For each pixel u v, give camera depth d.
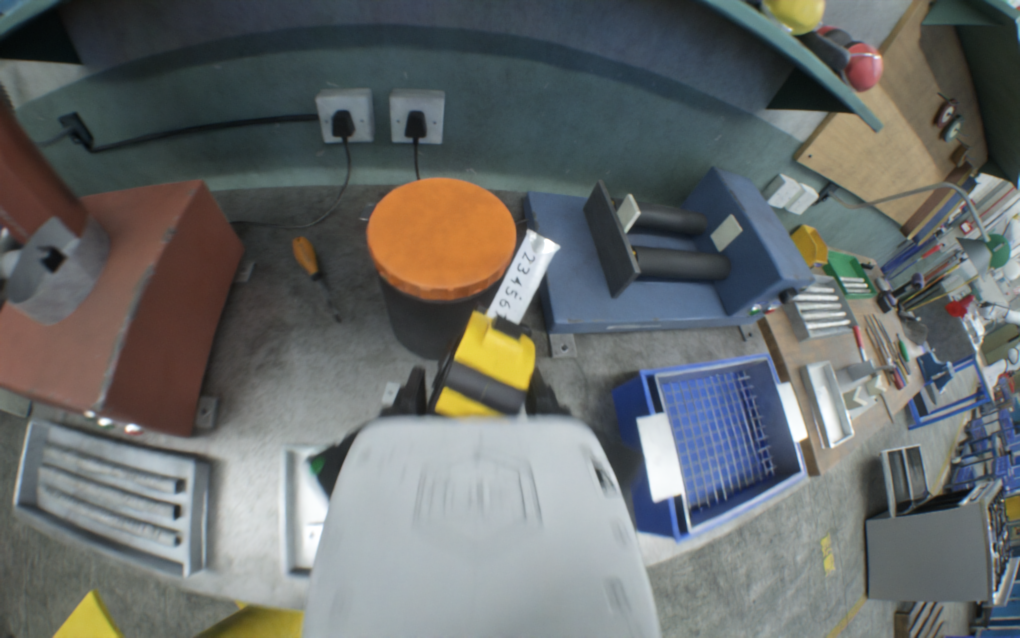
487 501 0.084
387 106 0.454
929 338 1.665
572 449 0.109
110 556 0.166
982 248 0.252
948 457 1.537
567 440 0.113
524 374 0.184
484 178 0.618
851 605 0.813
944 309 1.515
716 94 0.460
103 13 0.159
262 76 0.356
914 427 1.545
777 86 0.427
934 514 0.675
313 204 0.532
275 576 0.242
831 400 0.530
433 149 0.543
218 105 0.368
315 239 0.493
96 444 0.228
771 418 0.409
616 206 0.505
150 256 0.240
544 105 0.487
